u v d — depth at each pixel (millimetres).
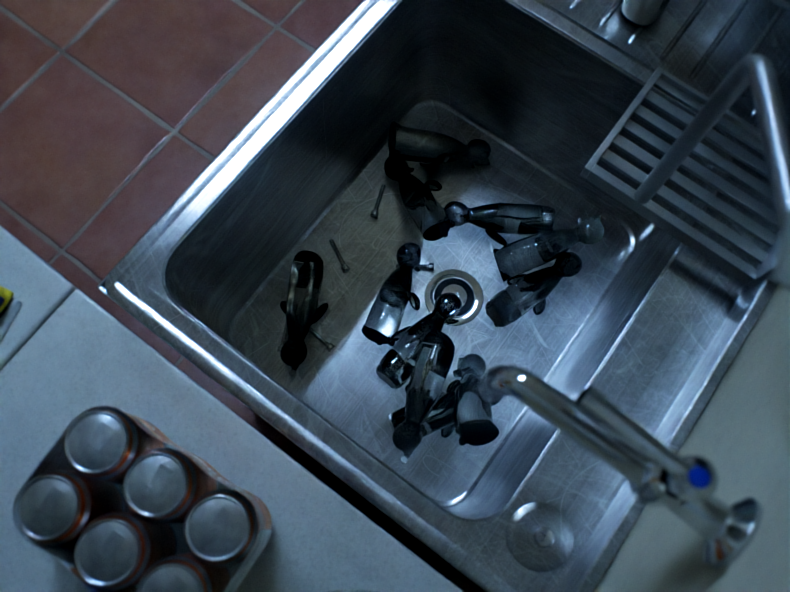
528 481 729
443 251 1105
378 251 1102
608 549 653
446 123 1173
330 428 740
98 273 1727
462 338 1064
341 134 1001
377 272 1092
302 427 739
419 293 1084
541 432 821
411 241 1109
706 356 756
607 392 759
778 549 409
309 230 1109
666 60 895
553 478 730
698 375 737
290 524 710
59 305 777
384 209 1124
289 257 1096
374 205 1126
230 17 1961
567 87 968
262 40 1943
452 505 988
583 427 480
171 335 764
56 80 1888
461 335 1066
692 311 788
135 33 1938
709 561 463
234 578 609
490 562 704
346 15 1972
